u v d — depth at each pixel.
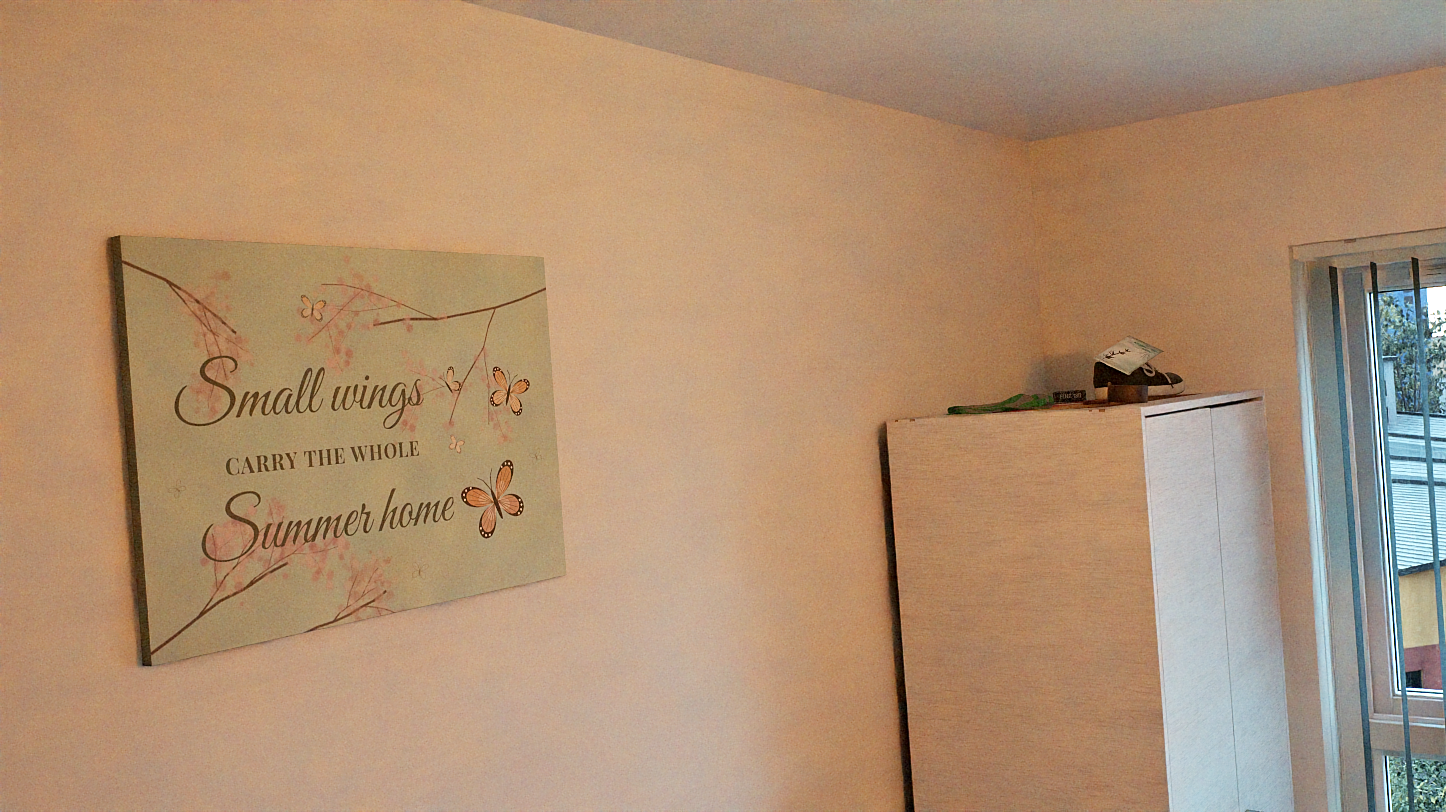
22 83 1.339
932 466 2.537
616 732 1.981
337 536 1.587
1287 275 2.928
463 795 1.742
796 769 2.345
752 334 2.313
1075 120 3.034
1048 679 2.414
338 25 1.652
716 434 2.216
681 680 2.108
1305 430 2.954
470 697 1.761
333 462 1.588
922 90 2.598
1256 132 2.953
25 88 1.342
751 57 2.242
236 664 1.492
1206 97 2.876
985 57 2.364
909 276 2.767
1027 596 2.431
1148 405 2.365
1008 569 2.452
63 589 1.344
